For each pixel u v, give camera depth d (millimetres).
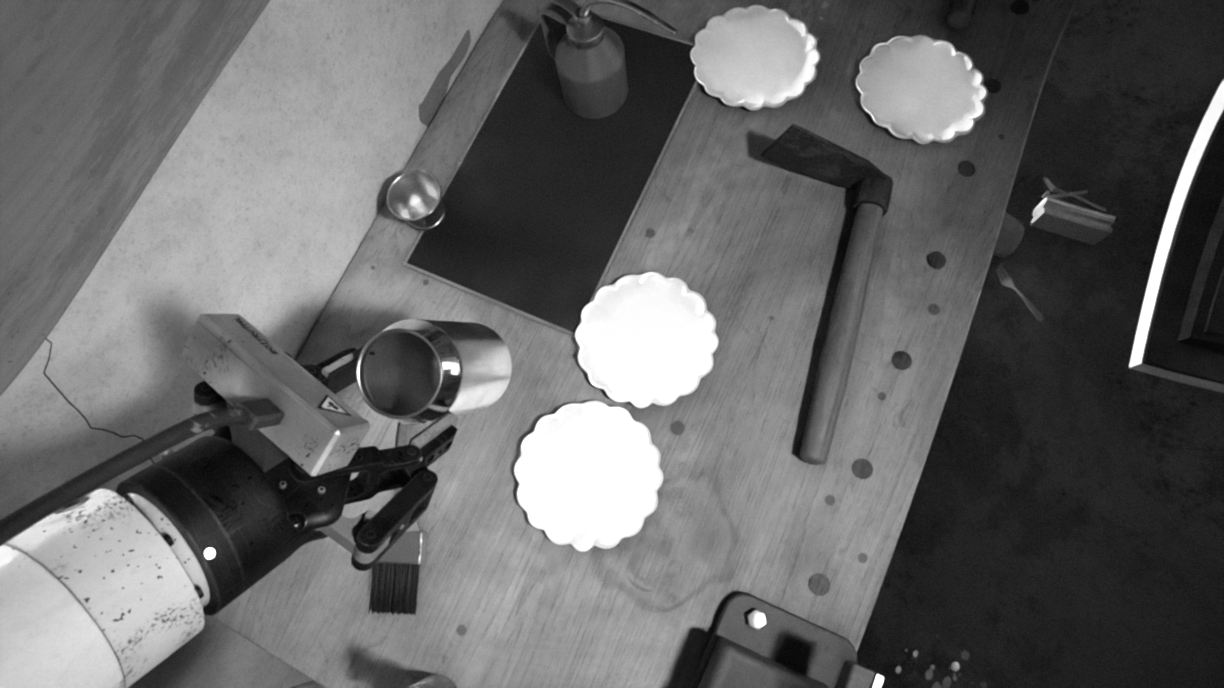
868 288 721
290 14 572
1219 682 1362
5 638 236
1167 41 1742
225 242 608
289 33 580
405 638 672
